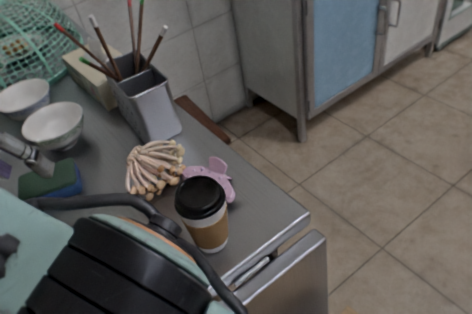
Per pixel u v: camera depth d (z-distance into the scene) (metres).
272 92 1.790
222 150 0.721
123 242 0.150
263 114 1.985
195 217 0.496
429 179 1.556
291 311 0.644
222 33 1.747
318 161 1.706
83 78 0.868
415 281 1.276
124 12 1.443
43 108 0.799
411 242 1.375
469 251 1.322
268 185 0.646
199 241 0.542
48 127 0.808
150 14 1.506
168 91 0.707
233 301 0.200
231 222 0.604
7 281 0.154
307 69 1.547
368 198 1.532
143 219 0.632
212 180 0.522
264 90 1.837
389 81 2.031
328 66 1.624
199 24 1.655
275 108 2.005
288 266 0.574
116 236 0.151
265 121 1.944
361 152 1.708
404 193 1.525
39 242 0.160
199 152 0.726
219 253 0.568
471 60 2.060
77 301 0.141
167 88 0.702
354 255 1.370
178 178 0.666
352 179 1.610
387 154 1.679
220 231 0.534
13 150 0.375
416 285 1.266
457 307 1.201
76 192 0.688
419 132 1.745
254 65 1.797
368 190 1.559
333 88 1.719
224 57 1.819
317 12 1.434
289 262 0.578
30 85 0.894
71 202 0.183
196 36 1.675
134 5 1.452
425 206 1.470
